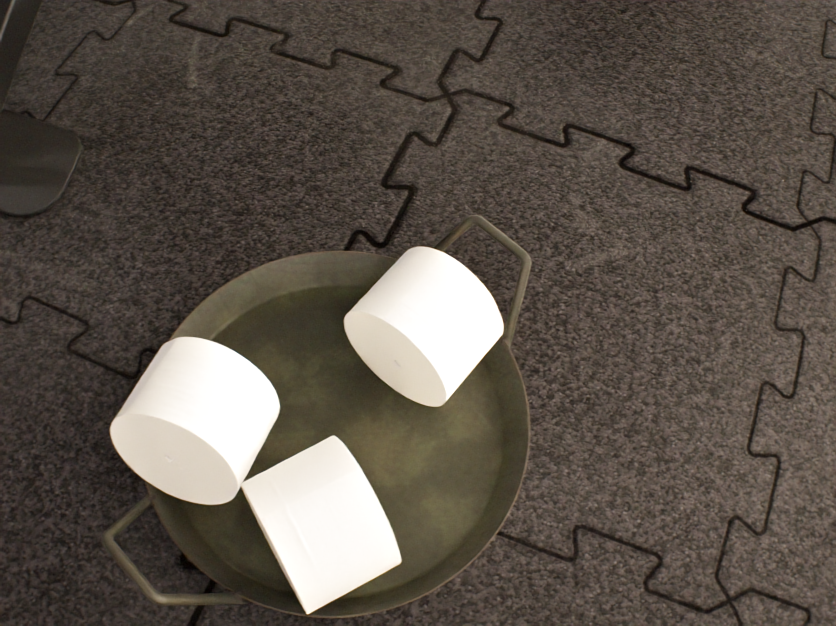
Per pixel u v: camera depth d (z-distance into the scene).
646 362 0.971
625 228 1.063
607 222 1.066
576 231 1.058
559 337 0.984
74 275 1.001
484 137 1.127
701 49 1.232
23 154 1.077
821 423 0.939
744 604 0.836
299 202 1.064
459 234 0.952
